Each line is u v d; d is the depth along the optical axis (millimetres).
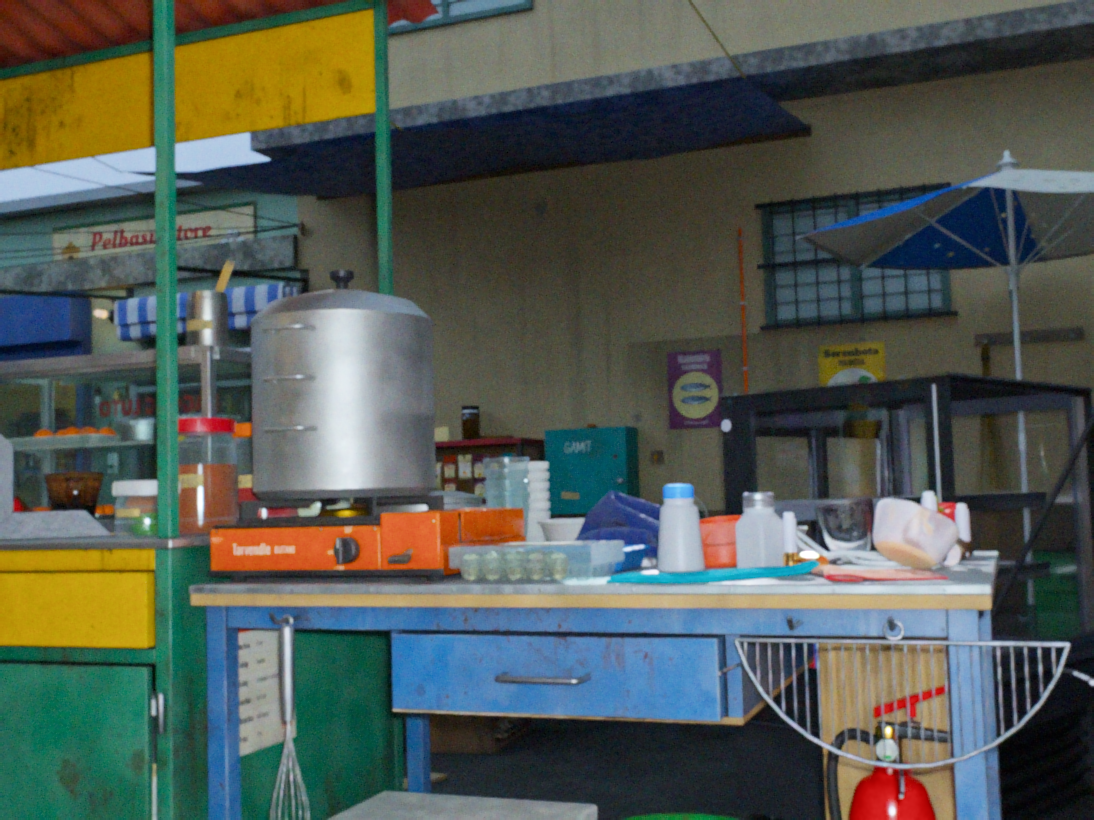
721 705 1322
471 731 4285
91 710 1567
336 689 1915
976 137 6074
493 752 4260
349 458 1558
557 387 6805
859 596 1257
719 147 6532
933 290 6101
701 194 6565
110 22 2340
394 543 1495
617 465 6417
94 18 2320
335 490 1556
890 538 1418
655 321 6621
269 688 1745
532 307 6884
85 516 1772
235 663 1563
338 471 1555
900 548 1414
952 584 1224
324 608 1500
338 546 1492
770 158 6440
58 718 1585
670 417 6562
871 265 5838
